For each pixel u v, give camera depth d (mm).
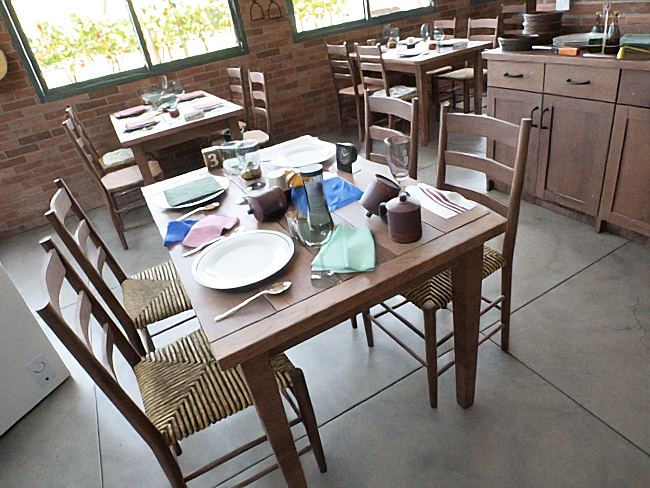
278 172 1423
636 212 2032
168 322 2202
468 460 1338
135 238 3135
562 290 1942
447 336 1425
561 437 1350
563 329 1741
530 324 1795
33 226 3630
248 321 927
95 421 1706
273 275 1067
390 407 1556
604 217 2183
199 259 1148
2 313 1669
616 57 1872
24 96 3265
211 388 1160
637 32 2086
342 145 1540
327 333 1948
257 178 1672
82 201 3747
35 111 3337
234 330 909
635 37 2038
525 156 1305
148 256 2860
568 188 2320
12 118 3278
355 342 1871
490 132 1411
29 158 3433
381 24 4485
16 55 3146
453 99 4614
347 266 1012
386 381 1661
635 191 2000
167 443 1045
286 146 1969
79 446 1611
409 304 2031
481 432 1413
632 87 1837
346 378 1706
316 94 4435
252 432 1555
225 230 1325
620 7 2133
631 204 2040
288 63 4172
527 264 2148
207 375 1204
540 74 2208
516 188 1352
